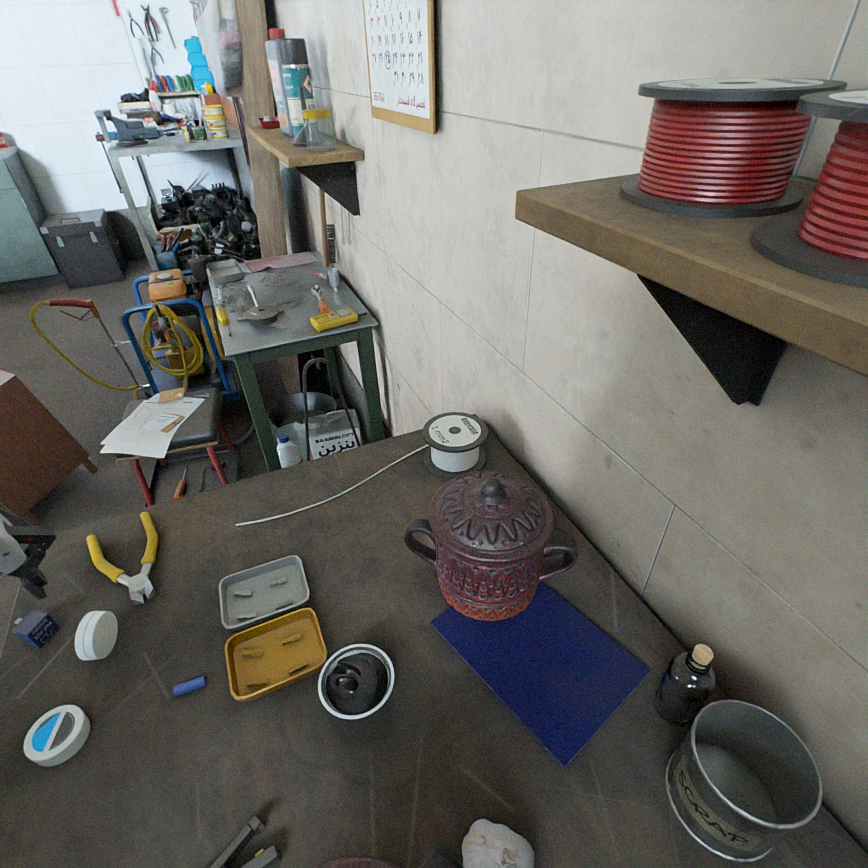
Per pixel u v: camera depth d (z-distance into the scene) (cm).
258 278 165.8
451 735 48.5
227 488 77.1
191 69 376.9
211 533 70.0
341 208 140.7
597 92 46.8
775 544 42.3
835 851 40.8
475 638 55.8
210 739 48.9
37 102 366.8
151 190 421.2
